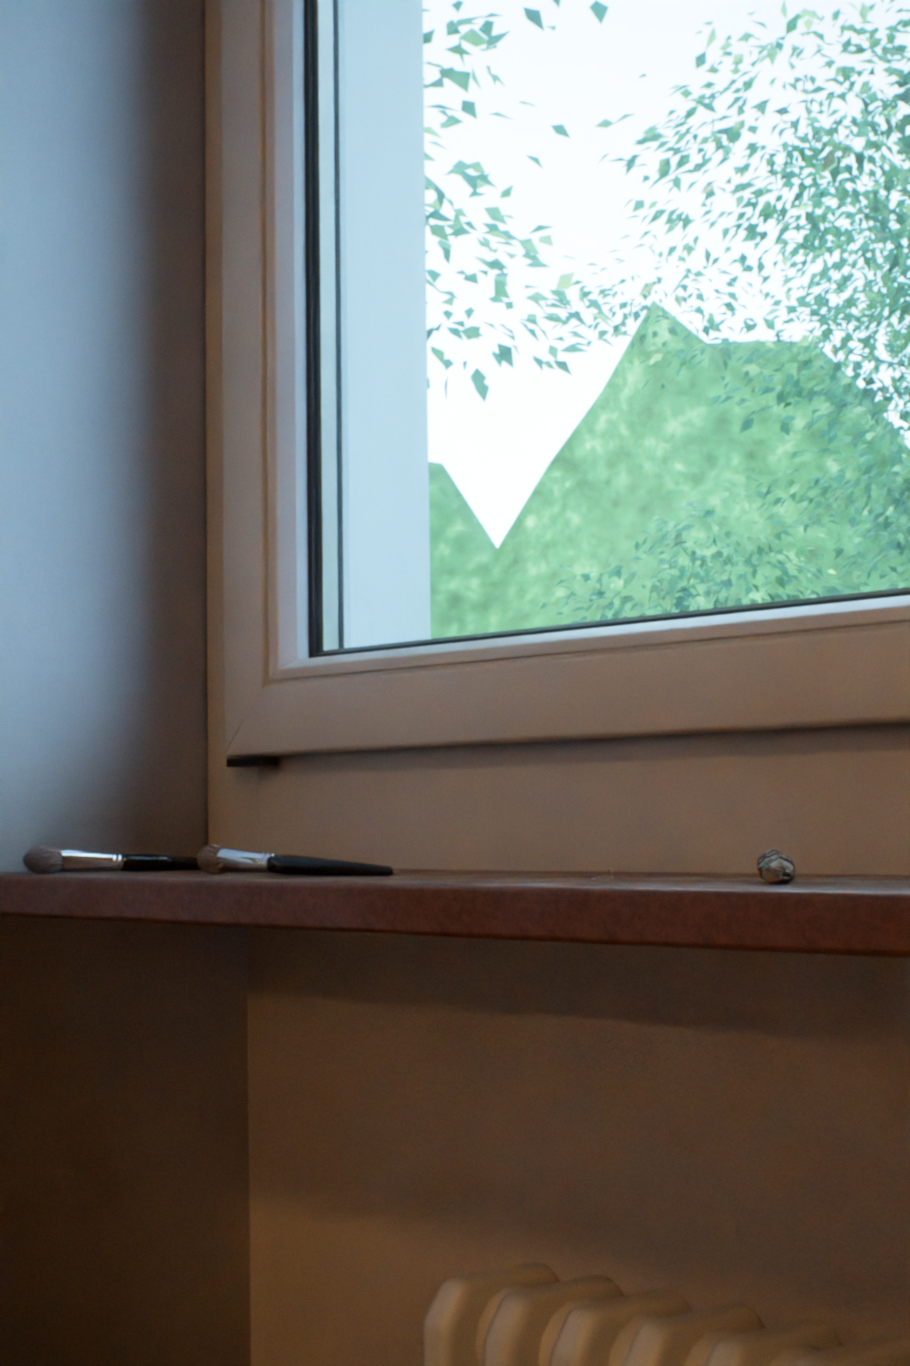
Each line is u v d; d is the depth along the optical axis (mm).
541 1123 1454
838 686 1205
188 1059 1666
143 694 1659
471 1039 1509
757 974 1319
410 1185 1552
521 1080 1470
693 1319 1132
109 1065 1619
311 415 1621
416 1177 1548
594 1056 1420
